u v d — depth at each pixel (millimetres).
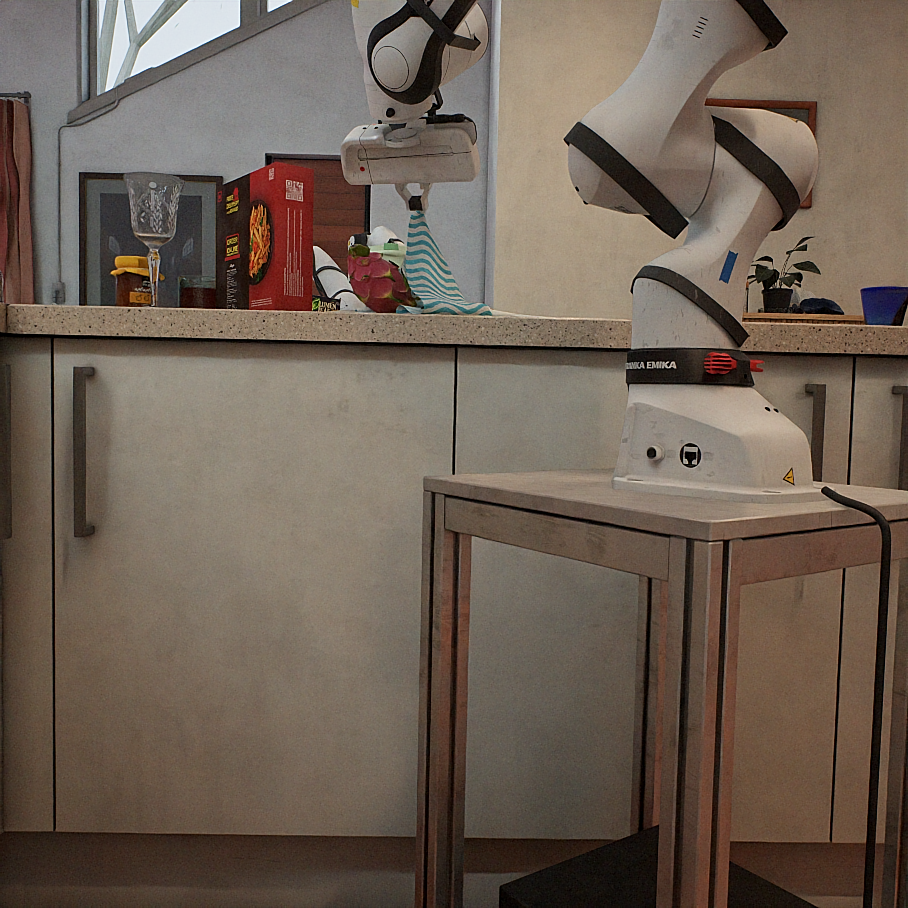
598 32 4058
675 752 694
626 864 1034
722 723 687
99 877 1331
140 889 1333
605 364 1246
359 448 1247
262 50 4982
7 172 4889
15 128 4877
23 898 1331
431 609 976
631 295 4134
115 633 1258
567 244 4115
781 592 1270
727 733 690
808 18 4070
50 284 5042
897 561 1270
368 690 1269
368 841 1334
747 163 863
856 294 4151
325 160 5101
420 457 1250
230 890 1335
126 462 1243
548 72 4066
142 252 5024
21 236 4899
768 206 878
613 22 4057
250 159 5017
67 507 1246
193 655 1262
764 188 869
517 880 994
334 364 1240
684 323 871
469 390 1245
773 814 1290
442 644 958
